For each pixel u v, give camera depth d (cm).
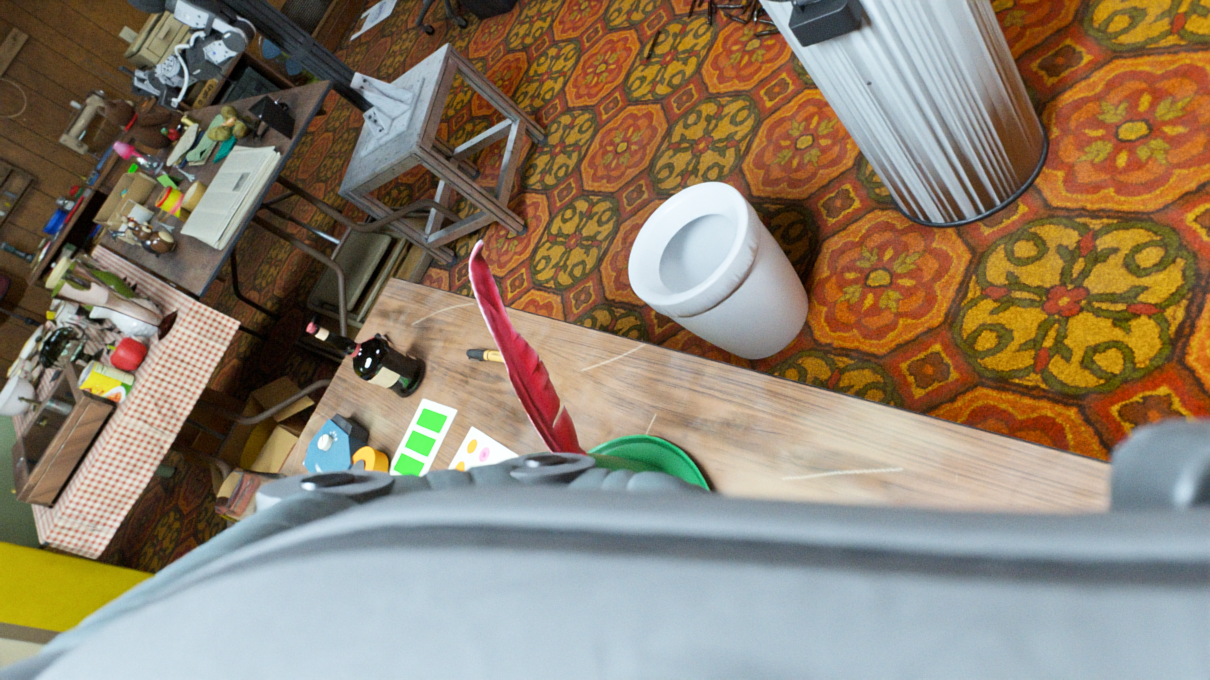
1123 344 119.1
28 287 438.7
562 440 62.6
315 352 311.3
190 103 461.0
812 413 62.8
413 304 117.5
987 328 134.2
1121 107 136.8
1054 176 139.0
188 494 335.3
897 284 150.0
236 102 276.5
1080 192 134.5
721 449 67.1
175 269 223.9
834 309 157.0
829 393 62.6
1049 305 129.1
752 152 195.5
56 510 190.3
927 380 137.0
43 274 416.9
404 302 119.7
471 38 362.7
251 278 415.2
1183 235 120.7
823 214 170.5
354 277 304.3
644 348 79.4
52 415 204.9
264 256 417.9
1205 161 123.6
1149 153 129.9
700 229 163.2
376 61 446.1
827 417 61.7
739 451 65.8
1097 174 134.1
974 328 135.7
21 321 439.5
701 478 65.6
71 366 216.0
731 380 69.9
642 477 8.3
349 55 490.2
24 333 441.3
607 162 237.6
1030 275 133.5
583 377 83.6
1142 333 118.1
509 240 255.2
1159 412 112.0
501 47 334.1
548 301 224.5
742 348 157.7
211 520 307.7
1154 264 121.5
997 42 123.0
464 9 387.4
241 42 195.4
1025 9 160.1
